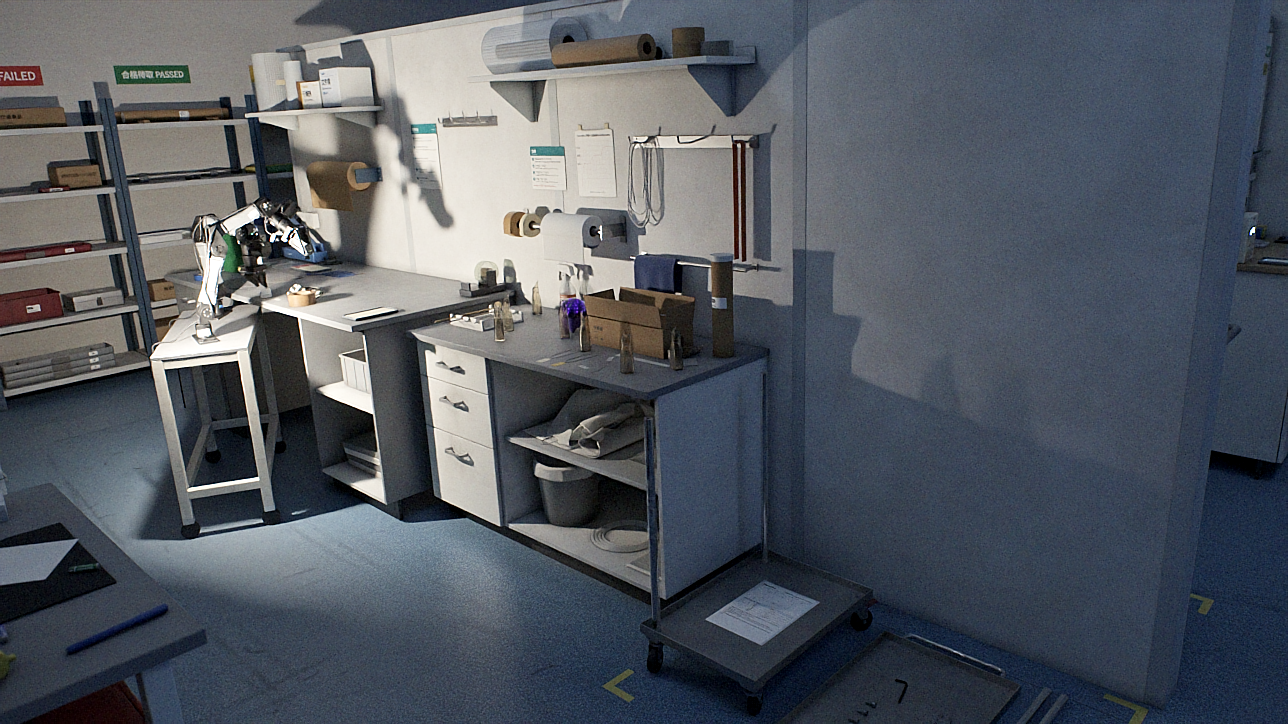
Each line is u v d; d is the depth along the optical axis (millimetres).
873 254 2658
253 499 3937
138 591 1395
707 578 3126
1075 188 2223
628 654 2709
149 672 1251
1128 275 2183
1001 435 2506
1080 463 2368
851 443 2865
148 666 1234
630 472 2914
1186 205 2062
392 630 2886
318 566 3321
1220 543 3206
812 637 2505
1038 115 2245
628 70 2949
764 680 2354
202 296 3553
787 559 2946
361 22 7035
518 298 3913
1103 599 2406
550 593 3071
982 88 2326
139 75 5961
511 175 3756
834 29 2580
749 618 2652
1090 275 2244
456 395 3381
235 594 3144
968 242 2446
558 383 3450
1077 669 2503
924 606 2811
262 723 2459
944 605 2759
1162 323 2154
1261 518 3376
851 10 2530
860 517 2906
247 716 2491
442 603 3035
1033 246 2327
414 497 3891
